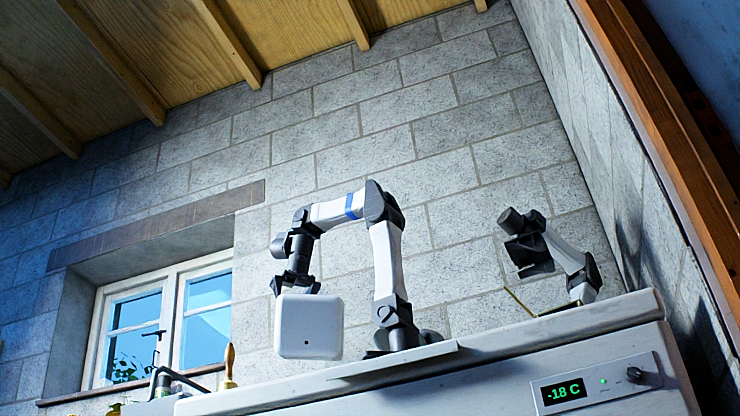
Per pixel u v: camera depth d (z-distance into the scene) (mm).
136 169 3132
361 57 2988
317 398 1170
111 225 2954
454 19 2913
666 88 1159
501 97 2529
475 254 2160
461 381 1085
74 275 2949
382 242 1383
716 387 1066
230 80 3219
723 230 973
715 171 1024
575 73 1706
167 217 2828
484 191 2296
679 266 1137
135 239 2824
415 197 2392
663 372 967
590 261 1760
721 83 1212
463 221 2254
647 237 1370
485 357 1095
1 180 3490
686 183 1046
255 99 3096
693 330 1148
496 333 1109
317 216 1548
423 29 2949
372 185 1459
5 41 2819
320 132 2787
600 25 1331
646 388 960
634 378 964
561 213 2130
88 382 2759
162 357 2690
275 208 2618
